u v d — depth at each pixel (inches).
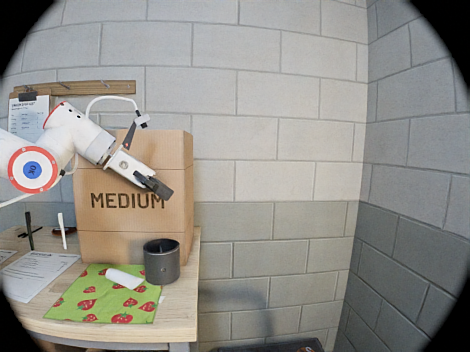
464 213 23.30
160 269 22.39
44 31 32.51
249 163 41.01
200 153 39.61
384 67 36.66
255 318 46.47
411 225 32.03
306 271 46.17
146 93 36.88
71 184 37.53
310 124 41.32
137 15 34.55
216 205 41.46
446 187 26.21
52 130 16.53
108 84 35.18
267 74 38.91
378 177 39.56
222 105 38.79
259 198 42.31
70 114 17.09
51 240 31.87
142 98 36.93
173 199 25.78
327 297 48.04
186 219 27.27
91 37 34.11
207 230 42.00
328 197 44.11
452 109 24.61
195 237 36.07
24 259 25.12
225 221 42.17
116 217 25.59
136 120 20.22
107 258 26.29
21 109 32.39
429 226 28.78
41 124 33.26
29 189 12.77
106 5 33.50
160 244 25.73
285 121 40.64
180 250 26.79
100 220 25.50
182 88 37.51
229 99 38.78
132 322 17.30
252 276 44.72
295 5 37.48
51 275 22.64
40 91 32.57
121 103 36.60
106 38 34.51
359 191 44.84
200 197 40.85
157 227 26.16
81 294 20.15
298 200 43.39
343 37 39.48
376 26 37.25
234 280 44.35
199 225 41.65
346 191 44.44
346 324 46.95
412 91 31.19
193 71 37.29
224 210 41.81
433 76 27.00
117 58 35.32
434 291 26.71
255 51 38.02
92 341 17.56
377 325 37.43
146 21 34.92
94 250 25.99
